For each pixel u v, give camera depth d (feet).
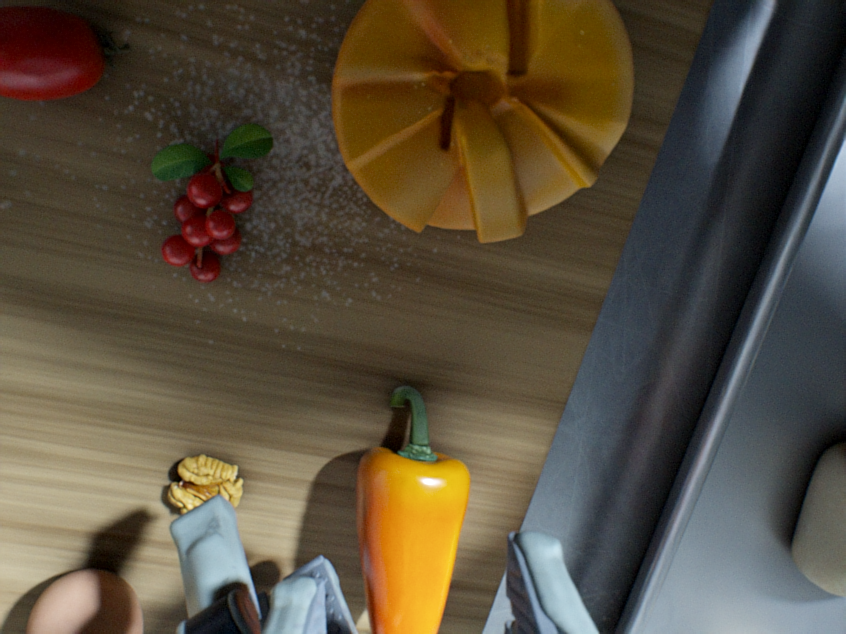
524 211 0.785
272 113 0.843
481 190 0.715
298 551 1.055
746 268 1.081
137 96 0.818
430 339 0.967
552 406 1.028
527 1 0.690
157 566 1.033
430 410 1.004
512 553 0.599
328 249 0.907
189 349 0.928
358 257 0.916
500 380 1.003
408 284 0.937
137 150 0.838
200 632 0.654
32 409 0.928
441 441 1.023
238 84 0.827
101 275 0.881
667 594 1.268
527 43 0.703
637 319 1.086
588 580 1.247
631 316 1.083
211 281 0.870
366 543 0.909
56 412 0.934
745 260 1.076
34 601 1.026
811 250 1.074
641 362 1.113
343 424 0.994
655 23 0.865
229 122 0.840
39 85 0.723
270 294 0.917
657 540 1.185
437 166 0.722
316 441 0.997
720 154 1.015
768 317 0.964
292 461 1.003
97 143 0.829
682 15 0.866
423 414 0.961
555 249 0.947
